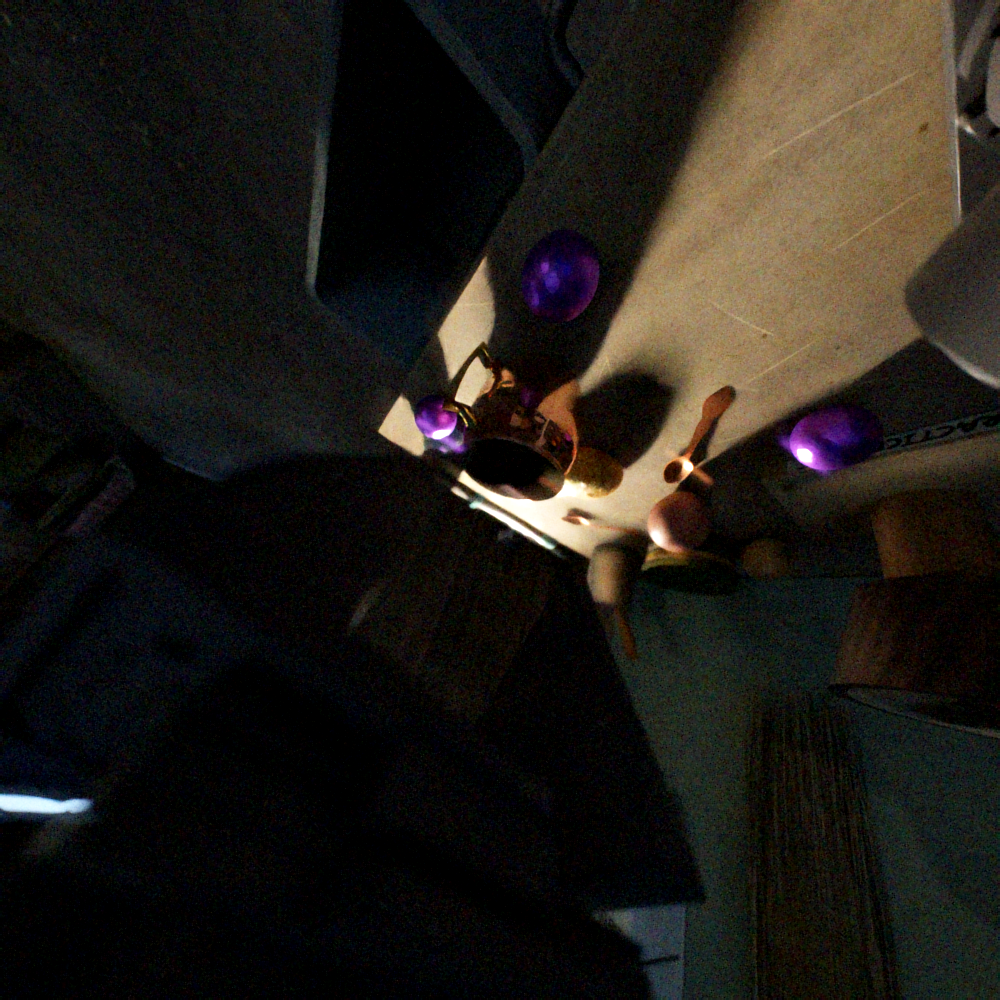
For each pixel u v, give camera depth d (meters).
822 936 0.267
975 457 0.197
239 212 1.136
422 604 1.479
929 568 0.209
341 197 0.270
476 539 1.347
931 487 0.225
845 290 0.162
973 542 0.204
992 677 0.147
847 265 0.154
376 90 0.229
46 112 1.040
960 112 0.107
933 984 0.242
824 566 0.385
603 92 0.131
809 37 0.108
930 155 0.121
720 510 0.351
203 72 0.837
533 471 0.282
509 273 0.203
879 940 0.267
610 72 0.127
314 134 0.878
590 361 0.240
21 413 2.717
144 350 2.186
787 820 0.314
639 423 0.278
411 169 0.367
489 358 0.233
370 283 0.374
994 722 0.166
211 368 2.125
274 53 0.767
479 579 1.158
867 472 0.230
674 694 0.473
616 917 0.326
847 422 0.193
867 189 0.132
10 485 2.979
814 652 0.378
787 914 0.284
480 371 0.282
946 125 0.115
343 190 0.266
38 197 1.343
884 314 0.165
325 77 0.191
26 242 1.605
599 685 0.088
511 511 0.522
